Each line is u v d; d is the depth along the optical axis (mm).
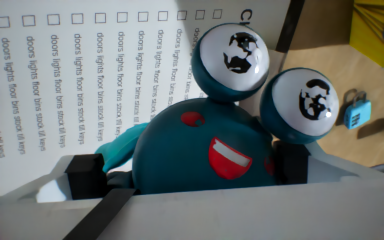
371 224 79
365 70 439
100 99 307
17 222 89
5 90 270
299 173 132
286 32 348
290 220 82
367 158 577
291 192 92
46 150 316
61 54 271
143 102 327
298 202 88
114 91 308
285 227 80
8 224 88
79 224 80
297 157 130
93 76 292
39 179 126
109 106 315
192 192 97
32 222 88
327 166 123
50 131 307
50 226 86
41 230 85
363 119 478
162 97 333
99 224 80
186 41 307
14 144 300
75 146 326
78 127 316
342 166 119
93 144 333
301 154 130
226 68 116
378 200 87
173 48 306
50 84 281
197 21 300
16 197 114
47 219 89
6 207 96
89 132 323
